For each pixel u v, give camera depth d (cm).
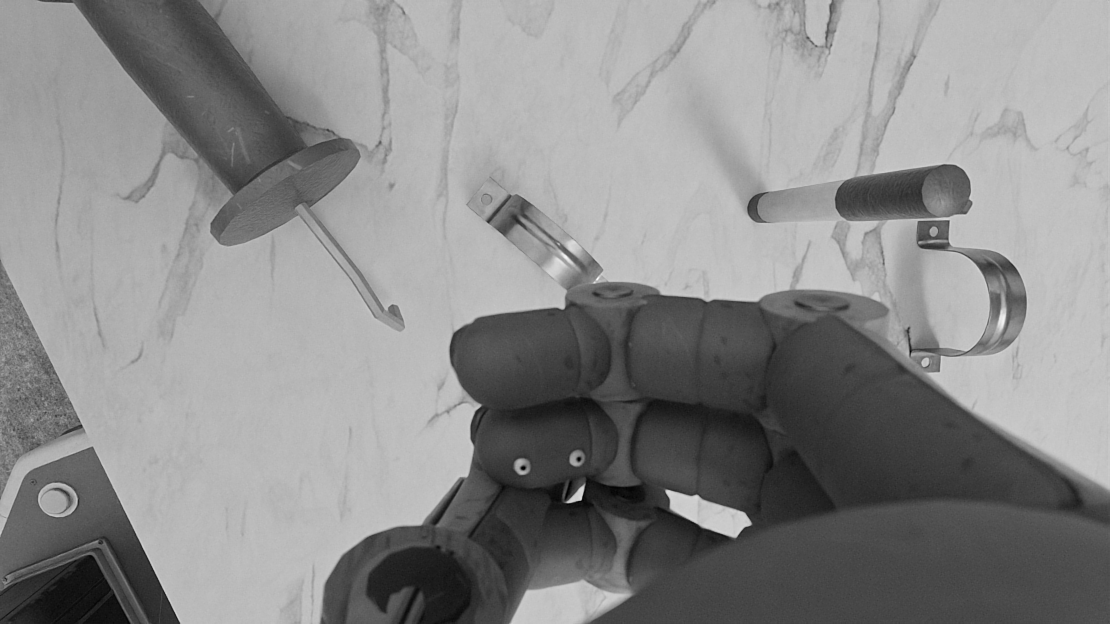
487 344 8.1
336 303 30.8
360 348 31.3
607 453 9.7
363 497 32.3
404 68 29.7
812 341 7.0
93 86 28.4
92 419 30.3
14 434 101.6
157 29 23.3
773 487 8.4
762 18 31.2
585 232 31.7
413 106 30.0
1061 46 33.1
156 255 29.6
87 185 28.9
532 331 8.3
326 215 30.2
